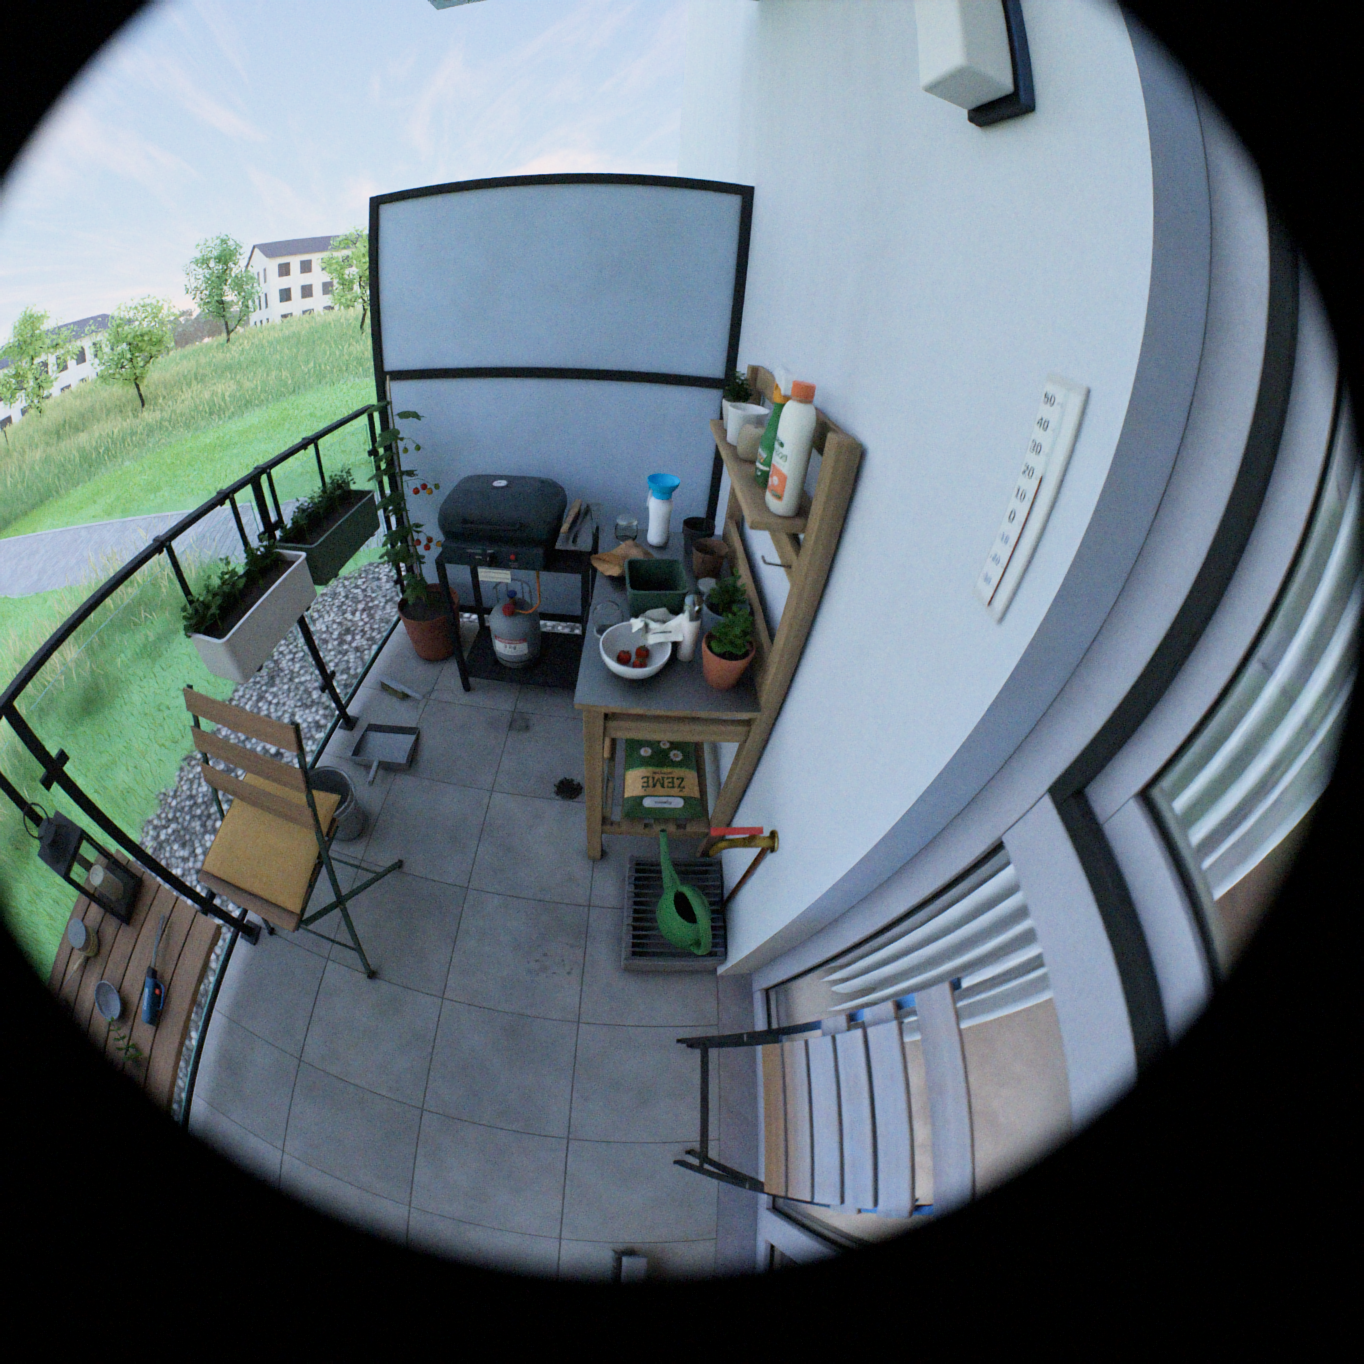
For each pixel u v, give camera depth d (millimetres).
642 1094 667
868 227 574
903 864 532
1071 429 247
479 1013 846
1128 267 158
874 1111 246
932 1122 171
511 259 1502
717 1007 915
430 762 1618
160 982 254
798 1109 338
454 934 1059
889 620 551
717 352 1668
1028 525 302
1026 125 199
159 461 5900
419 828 1367
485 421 1837
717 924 1040
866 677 594
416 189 1322
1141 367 175
